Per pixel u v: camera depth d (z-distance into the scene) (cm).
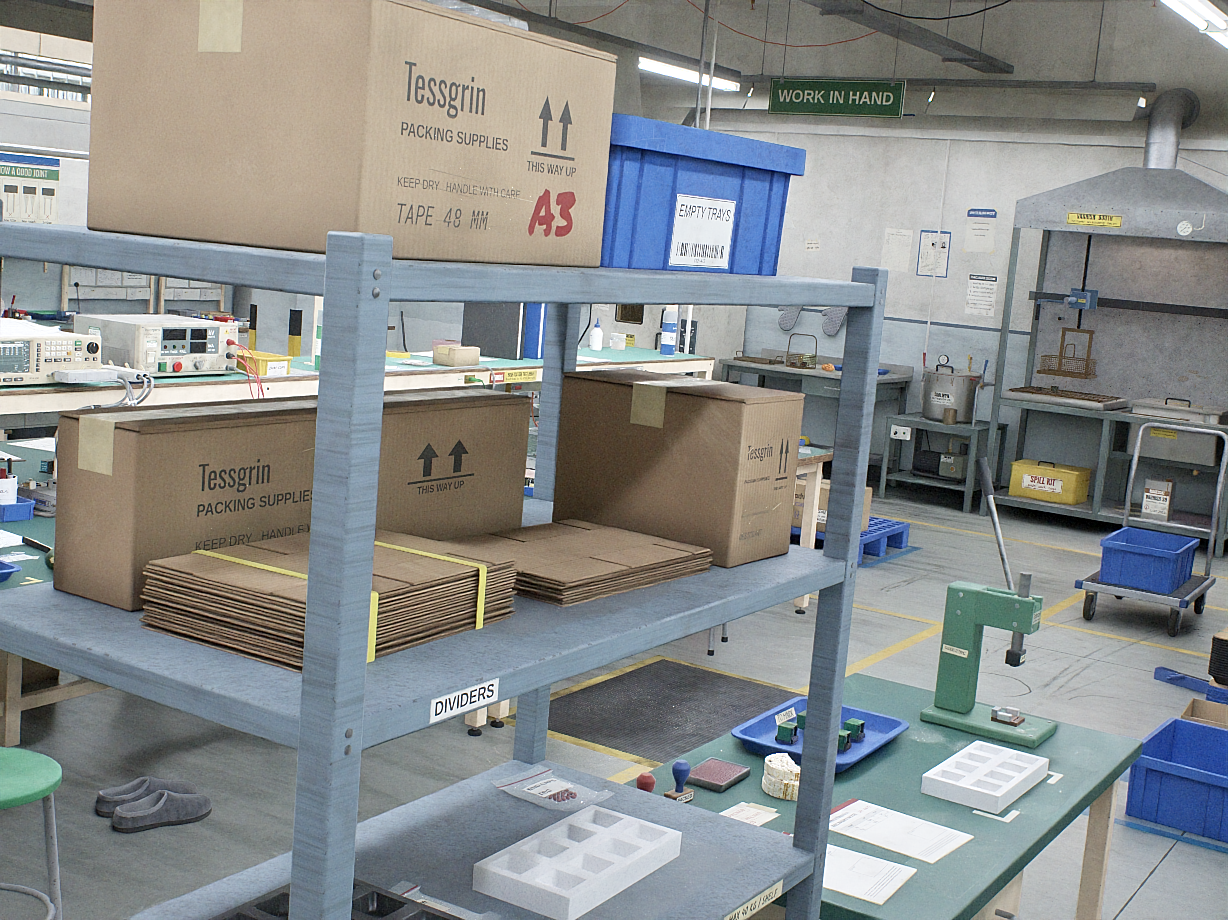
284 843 398.9
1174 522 951.6
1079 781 267.5
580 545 172.2
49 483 426.7
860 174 1110.5
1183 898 412.2
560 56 136.5
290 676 124.1
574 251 143.1
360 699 114.8
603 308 1138.2
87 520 141.1
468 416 176.7
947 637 294.6
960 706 294.2
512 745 488.5
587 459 189.0
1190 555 741.2
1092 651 672.6
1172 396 999.9
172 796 405.0
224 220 123.2
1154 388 1005.6
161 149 126.2
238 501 148.1
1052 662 648.1
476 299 119.9
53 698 452.7
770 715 280.8
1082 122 1023.1
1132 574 718.4
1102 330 1020.9
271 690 120.1
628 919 171.6
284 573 133.2
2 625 133.1
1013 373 1060.7
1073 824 460.4
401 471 168.1
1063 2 1024.0
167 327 449.3
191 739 469.6
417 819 195.0
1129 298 1010.0
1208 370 986.7
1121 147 1010.7
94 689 465.1
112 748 456.4
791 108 852.0
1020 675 623.2
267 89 119.9
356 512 111.3
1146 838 453.9
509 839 191.1
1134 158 1006.8
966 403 1030.8
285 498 153.4
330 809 113.7
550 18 814.1
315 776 113.9
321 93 117.1
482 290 120.4
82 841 389.7
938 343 1088.2
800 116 1132.5
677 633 155.6
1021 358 1056.9
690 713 535.2
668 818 202.4
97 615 137.1
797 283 167.1
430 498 173.0
